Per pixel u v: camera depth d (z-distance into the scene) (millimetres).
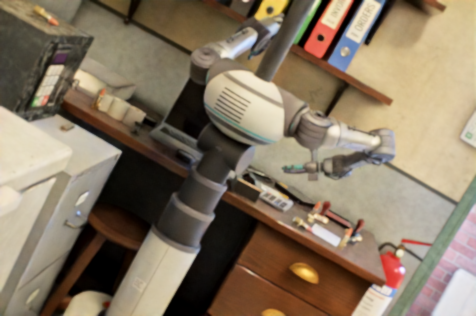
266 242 2411
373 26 2875
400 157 2934
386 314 3029
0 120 1432
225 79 2026
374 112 2921
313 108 2945
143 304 2141
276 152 2985
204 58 2123
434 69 2872
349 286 2402
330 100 2934
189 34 2957
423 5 2668
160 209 3070
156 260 2117
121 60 3001
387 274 2833
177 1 2944
